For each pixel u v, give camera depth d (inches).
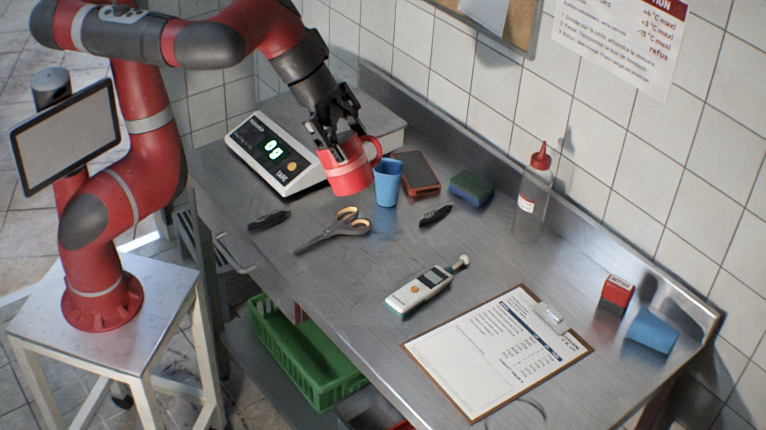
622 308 60.32
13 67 157.53
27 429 87.66
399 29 78.74
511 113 70.06
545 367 56.69
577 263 66.00
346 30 86.66
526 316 60.70
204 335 76.79
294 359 82.39
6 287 106.33
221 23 45.32
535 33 63.14
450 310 61.08
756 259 53.31
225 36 44.93
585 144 63.98
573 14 59.40
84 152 58.53
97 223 57.75
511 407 53.90
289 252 65.29
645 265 61.39
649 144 58.26
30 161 54.20
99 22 47.62
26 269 109.60
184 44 45.33
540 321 60.33
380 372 55.92
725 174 53.17
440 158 76.88
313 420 81.91
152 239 116.53
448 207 70.86
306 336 90.60
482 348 57.94
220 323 90.01
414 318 60.24
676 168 56.88
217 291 86.75
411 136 79.61
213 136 111.26
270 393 84.36
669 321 60.97
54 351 64.60
